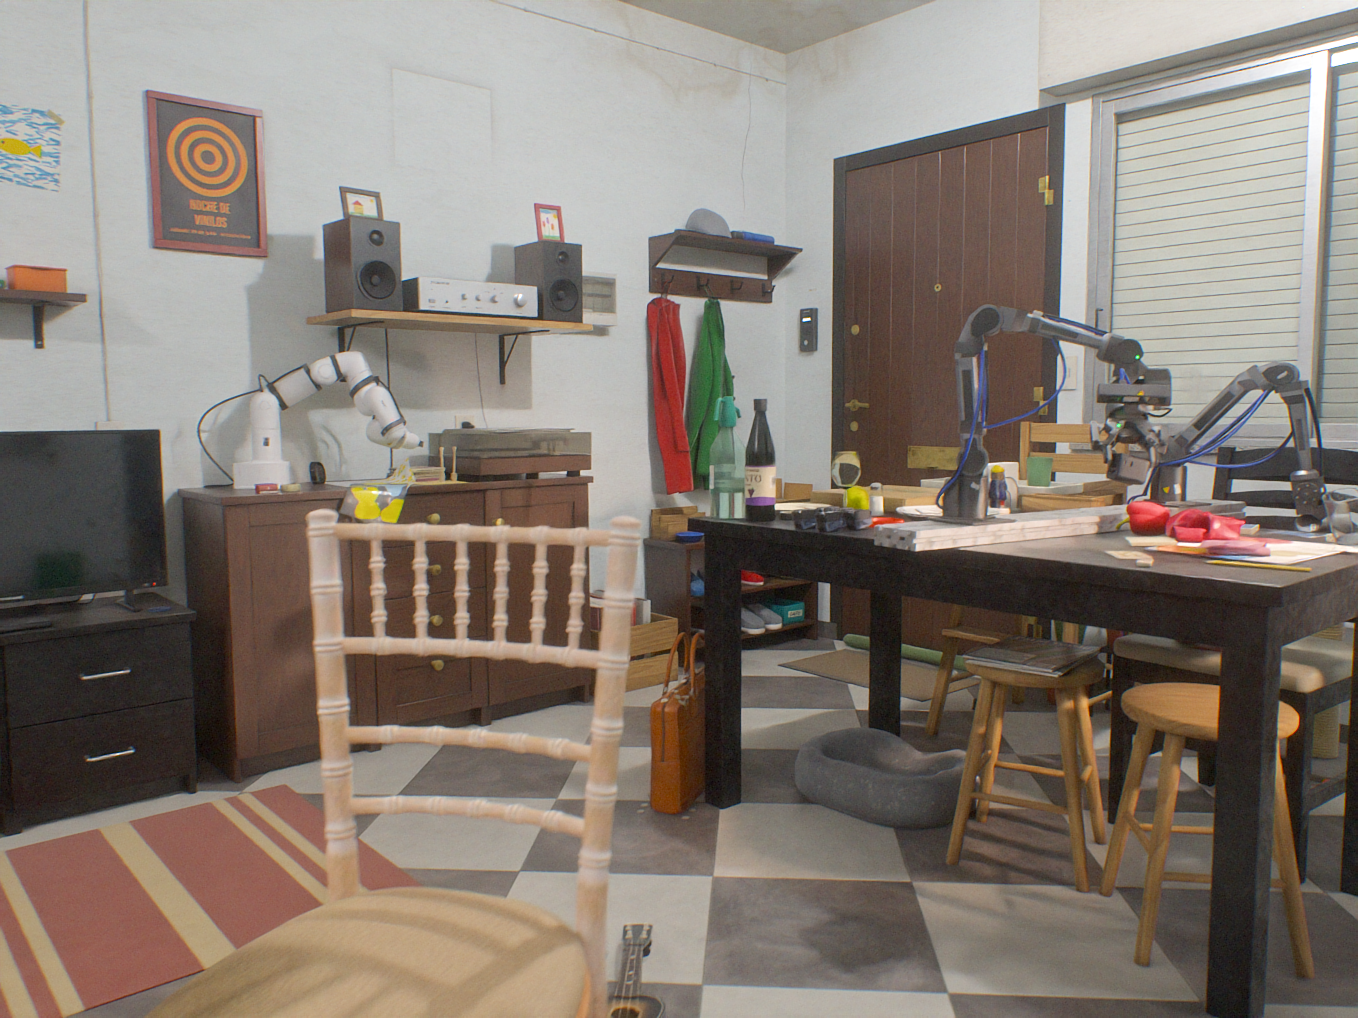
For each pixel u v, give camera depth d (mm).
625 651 1099
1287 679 2201
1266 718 1672
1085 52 3448
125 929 2056
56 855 2401
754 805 2693
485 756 3084
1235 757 1697
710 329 4271
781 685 3859
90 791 2614
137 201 2961
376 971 985
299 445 3310
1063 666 2231
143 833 2523
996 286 3899
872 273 4333
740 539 2559
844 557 2310
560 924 1098
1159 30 3262
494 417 3769
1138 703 1987
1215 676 2336
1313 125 3083
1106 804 2688
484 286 3281
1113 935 2021
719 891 2214
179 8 2999
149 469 2801
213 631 2929
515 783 2860
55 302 2759
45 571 2657
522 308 3377
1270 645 1662
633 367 4172
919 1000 1803
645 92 4121
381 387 3149
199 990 968
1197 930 2039
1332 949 1965
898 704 3127
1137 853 2392
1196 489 3392
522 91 3756
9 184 2758
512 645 1170
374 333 3449
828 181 4480
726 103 4406
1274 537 2192
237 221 3135
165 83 2988
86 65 2856
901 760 2850
